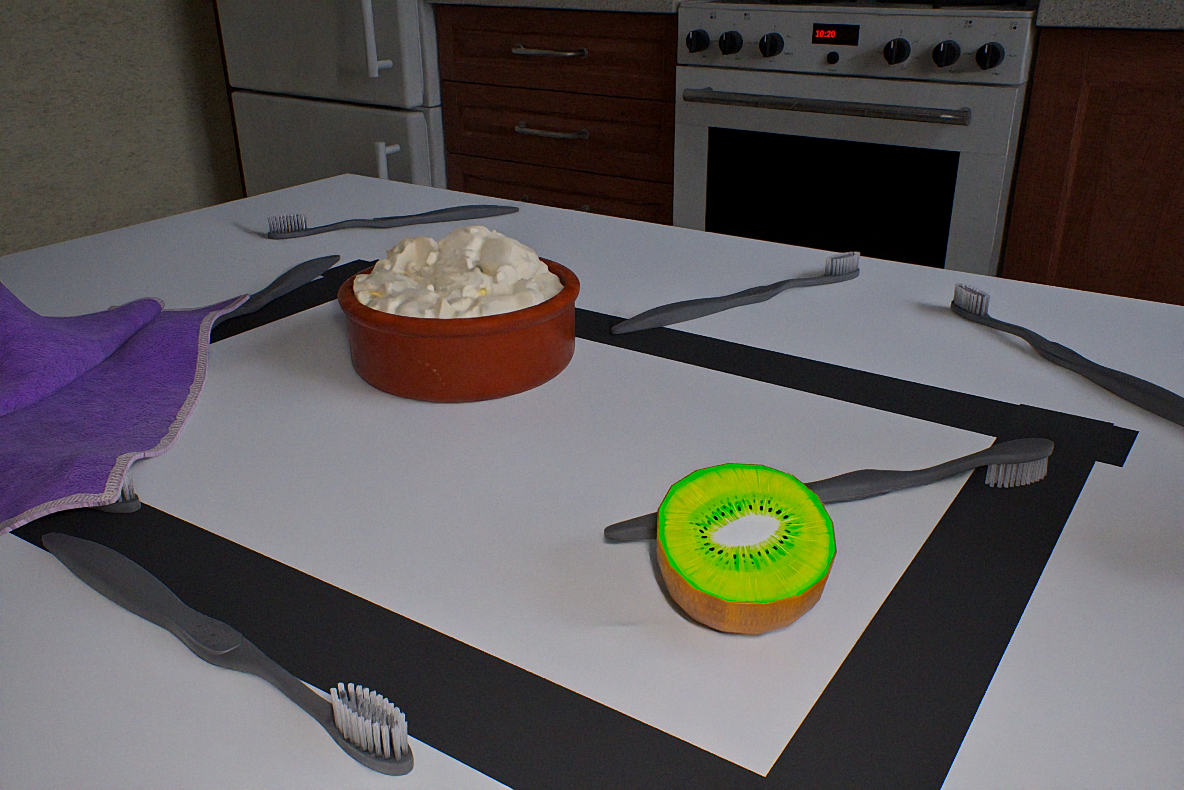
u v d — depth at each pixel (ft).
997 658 1.039
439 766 0.913
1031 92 5.216
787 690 0.999
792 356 1.769
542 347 1.613
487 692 0.998
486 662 1.039
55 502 1.252
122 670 1.037
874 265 2.240
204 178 9.187
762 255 2.316
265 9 7.699
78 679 1.026
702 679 1.014
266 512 1.311
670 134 6.459
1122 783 0.893
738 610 0.995
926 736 0.941
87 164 8.306
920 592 1.141
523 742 0.937
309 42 7.556
